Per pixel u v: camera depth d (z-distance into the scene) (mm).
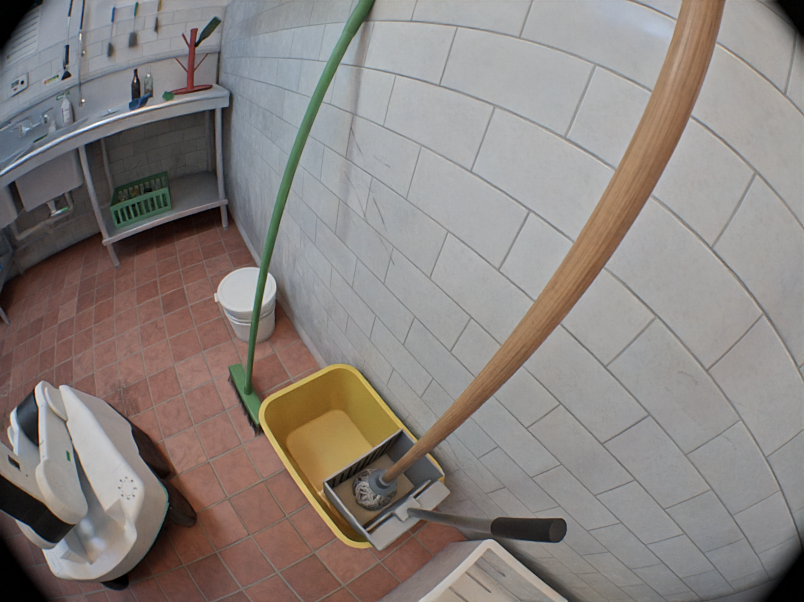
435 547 762
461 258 438
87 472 315
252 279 1107
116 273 1159
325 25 454
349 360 909
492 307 425
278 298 1348
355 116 499
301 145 496
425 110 382
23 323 623
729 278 163
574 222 290
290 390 742
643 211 224
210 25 871
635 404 283
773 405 116
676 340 227
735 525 124
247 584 503
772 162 86
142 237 1415
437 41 312
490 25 249
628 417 293
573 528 411
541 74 243
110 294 1057
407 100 397
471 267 430
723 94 102
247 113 982
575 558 421
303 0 469
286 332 1273
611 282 277
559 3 177
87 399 494
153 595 299
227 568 520
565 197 288
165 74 1032
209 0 854
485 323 445
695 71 51
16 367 468
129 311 1047
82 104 668
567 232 301
